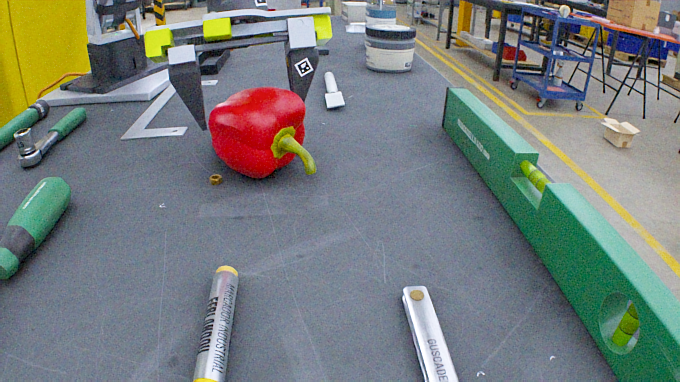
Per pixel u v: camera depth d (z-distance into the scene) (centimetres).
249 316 22.7
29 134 36.6
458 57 480.9
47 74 122.8
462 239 29.2
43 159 39.6
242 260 26.8
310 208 32.3
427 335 20.8
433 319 21.8
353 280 25.5
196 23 32.3
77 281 24.1
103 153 40.6
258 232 29.5
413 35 66.0
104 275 24.8
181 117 49.4
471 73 414.1
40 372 17.7
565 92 317.4
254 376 19.2
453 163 39.6
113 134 45.1
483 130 36.2
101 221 30.0
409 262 27.0
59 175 36.4
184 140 43.3
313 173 34.9
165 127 46.6
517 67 386.1
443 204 33.2
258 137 32.7
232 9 31.7
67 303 22.3
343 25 115.5
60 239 27.7
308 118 48.9
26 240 24.8
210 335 19.5
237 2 31.7
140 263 26.0
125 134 44.5
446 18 835.8
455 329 22.1
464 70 423.9
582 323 22.0
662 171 234.4
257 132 32.6
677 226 178.7
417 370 19.8
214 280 23.3
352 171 37.7
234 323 22.2
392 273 26.1
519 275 25.9
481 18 895.9
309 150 41.3
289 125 34.5
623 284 18.5
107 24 56.2
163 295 23.7
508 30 749.4
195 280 25.0
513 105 328.6
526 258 27.4
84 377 18.0
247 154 33.4
